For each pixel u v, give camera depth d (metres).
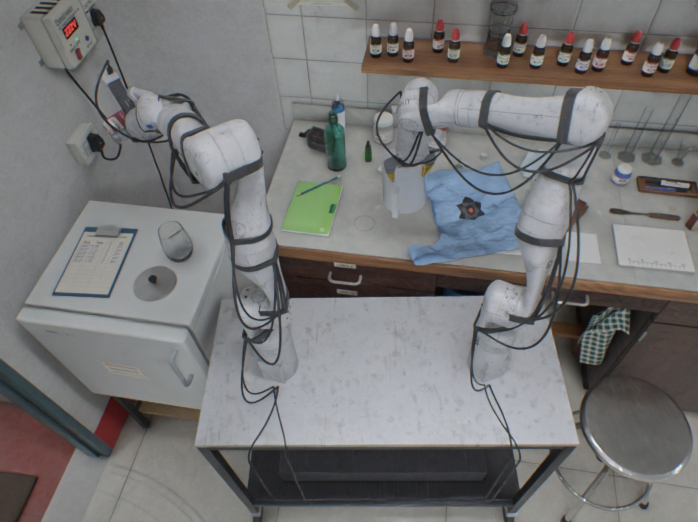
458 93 1.009
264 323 1.137
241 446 1.281
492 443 1.255
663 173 1.710
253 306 1.127
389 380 1.361
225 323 1.481
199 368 1.459
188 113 0.949
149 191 2.153
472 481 1.767
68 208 1.680
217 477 2.017
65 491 2.006
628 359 1.786
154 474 2.032
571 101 0.889
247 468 2.033
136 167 2.039
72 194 1.691
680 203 1.630
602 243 1.547
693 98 1.632
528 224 1.022
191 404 1.696
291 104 1.906
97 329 1.366
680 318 1.559
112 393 1.741
